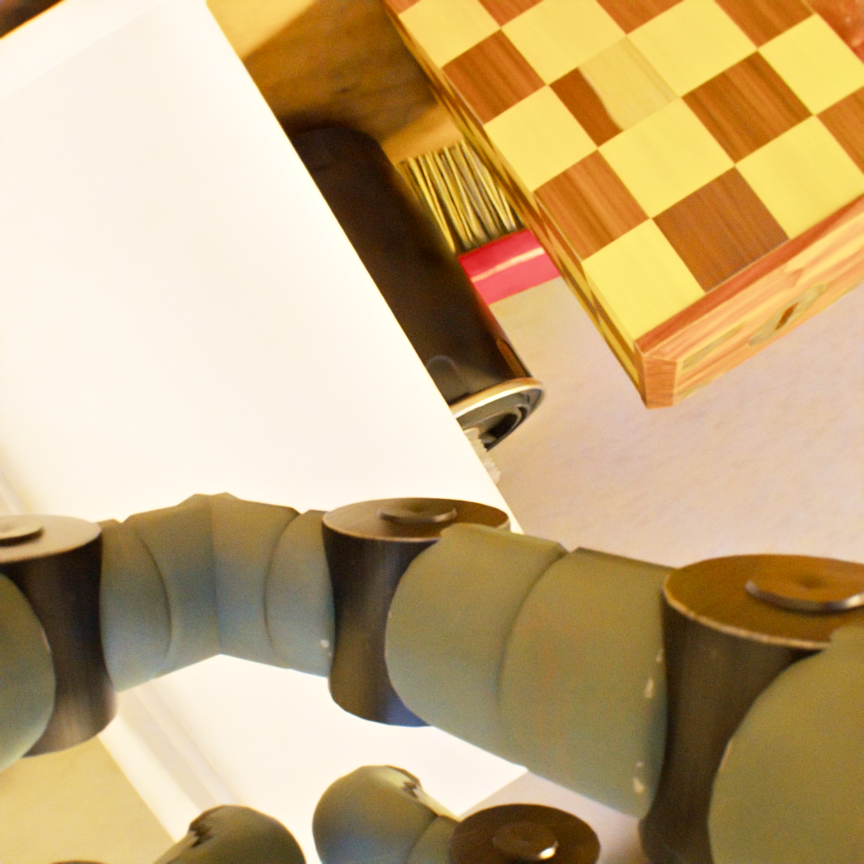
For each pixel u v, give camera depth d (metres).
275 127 0.179
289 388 0.184
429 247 0.260
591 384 0.391
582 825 0.083
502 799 0.313
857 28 0.264
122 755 0.199
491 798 0.312
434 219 0.335
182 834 0.203
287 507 0.074
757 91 0.183
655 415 0.392
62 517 0.068
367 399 0.186
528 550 0.057
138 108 0.166
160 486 0.181
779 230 0.179
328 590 0.067
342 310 0.182
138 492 0.179
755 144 0.182
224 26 0.215
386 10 0.236
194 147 0.169
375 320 0.186
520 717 0.051
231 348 0.181
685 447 0.389
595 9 0.197
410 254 0.254
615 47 0.195
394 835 0.085
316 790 0.202
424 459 0.191
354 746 0.204
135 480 0.179
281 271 0.177
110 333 0.176
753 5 0.185
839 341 0.436
